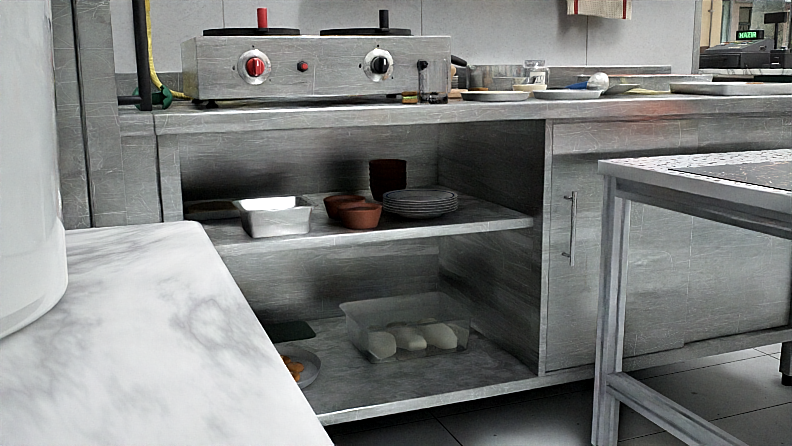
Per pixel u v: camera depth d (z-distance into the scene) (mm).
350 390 1820
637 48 2600
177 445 115
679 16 2636
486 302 2146
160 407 128
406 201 1832
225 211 1888
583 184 1823
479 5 2367
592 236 1861
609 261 1738
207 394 133
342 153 2272
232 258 2216
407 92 1682
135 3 1298
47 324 172
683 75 2294
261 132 2176
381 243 2371
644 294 1952
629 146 1849
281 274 2277
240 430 120
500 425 2017
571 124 1780
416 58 1728
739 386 2231
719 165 1600
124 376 142
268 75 1617
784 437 1915
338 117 1547
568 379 1915
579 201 1828
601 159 1828
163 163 1478
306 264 2298
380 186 2078
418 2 2296
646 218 1909
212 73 1579
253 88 1614
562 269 1848
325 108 1537
